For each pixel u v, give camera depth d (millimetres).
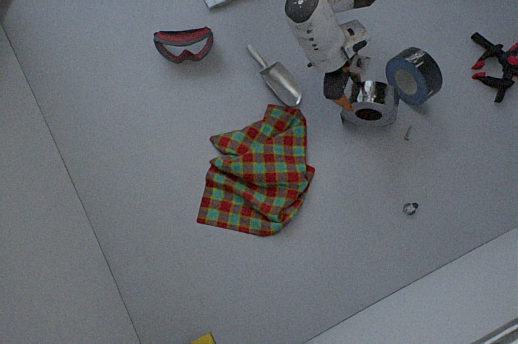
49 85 1199
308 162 1150
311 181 1134
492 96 1217
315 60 909
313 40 846
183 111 1185
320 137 1171
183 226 1092
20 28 1248
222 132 1170
